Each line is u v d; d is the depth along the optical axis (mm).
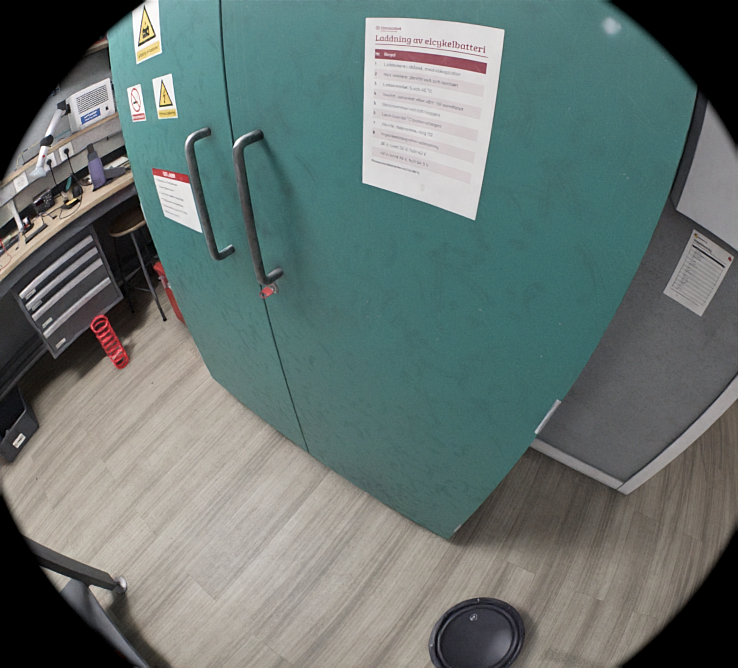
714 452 1309
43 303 1188
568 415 1229
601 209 276
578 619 904
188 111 509
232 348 1085
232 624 921
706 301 658
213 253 660
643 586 931
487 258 391
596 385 1071
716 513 1062
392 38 273
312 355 781
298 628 945
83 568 737
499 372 489
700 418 823
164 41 413
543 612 954
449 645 806
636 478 1156
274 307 751
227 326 995
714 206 459
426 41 260
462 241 397
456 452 688
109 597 867
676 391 863
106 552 1007
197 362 1740
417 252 446
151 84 512
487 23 218
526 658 828
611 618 870
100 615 642
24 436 1239
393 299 525
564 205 298
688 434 885
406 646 910
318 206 492
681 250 648
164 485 1277
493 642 805
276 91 392
